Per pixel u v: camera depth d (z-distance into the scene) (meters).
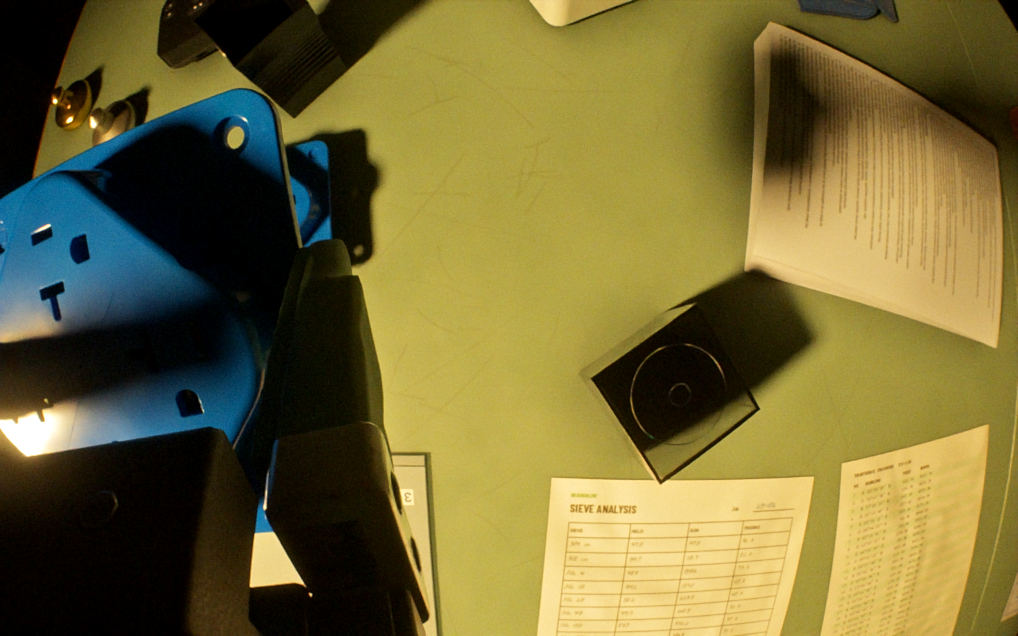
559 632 0.374
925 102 0.336
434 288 0.388
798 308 0.372
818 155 0.342
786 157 0.344
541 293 0.384
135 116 0.403
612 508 0.375
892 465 0.360
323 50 0.359
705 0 0.383
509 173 0.388
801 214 0.342
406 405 0.387
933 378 0.360
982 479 0.350
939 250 0.333
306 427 0.056
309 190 0.350
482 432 0.383
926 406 0.360
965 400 0.356
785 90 0.345
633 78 0.384
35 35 1.459
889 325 0.365
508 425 0.382
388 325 0.390
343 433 0.053
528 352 0.383
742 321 0.374
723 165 0.378
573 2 0.350
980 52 0.359
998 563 0.343
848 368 0.367
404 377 0.388
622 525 0.374
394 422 0.387
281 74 0.347
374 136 0.395
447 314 0.387
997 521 0.346
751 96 0.378
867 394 0.365
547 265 0.384
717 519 0.370
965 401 0.356
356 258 0.393
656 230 0.380
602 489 0.376
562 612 0.374
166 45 0.362
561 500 0.378
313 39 0.340
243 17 0.333
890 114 0.338
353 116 0.397
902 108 0.338
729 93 0.379
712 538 0.369
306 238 0.366
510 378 0.383
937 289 0.332
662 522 0.372
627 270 0.381
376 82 0.397
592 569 0.374
